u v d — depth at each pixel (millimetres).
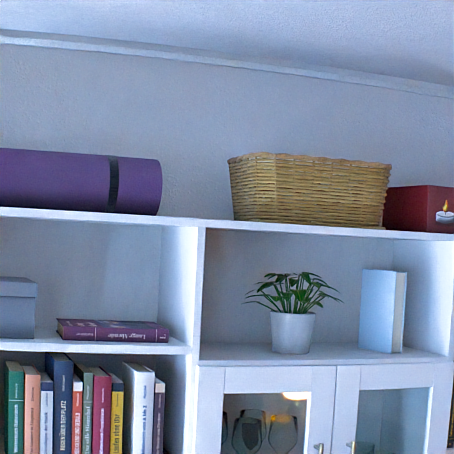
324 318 2182
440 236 1951
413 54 1999
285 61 2175
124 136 2032
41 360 1937
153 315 2029
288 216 1908
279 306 2139
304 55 2105
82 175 1756
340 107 2228
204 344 2031
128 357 2008
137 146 2043
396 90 2288
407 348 2116
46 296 1942
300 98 2189
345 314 2203
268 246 2129
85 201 1773
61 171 1742
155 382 1750
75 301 1966
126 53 2020
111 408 1710
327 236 2185
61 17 1820
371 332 2058
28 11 1768
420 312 2098
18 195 1716
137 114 2043
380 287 2038
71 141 1989
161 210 2063
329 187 1885
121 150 2030
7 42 1921
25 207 1749
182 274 1842
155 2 1682
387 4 1592
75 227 1966
